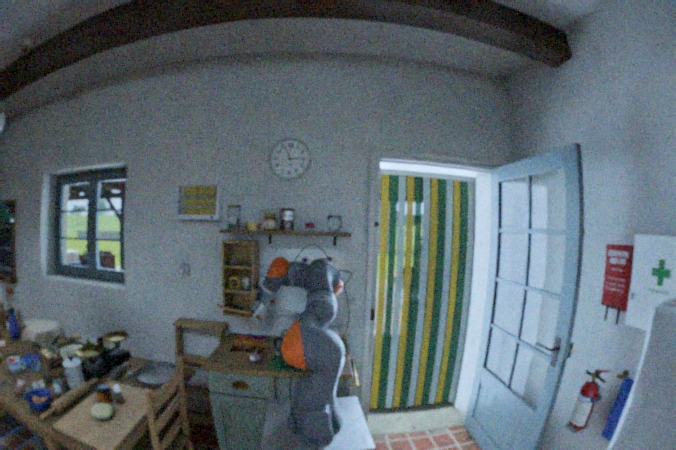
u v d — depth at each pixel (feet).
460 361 7.710
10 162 5.403
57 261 6.432
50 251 6.170
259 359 4.882
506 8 3.613
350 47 5.847
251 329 6.240
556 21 3.519
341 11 3.822
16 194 5.514
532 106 5.364
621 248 3.083
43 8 2.094
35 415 1.976
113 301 5.980
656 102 2.141
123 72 5.615
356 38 5.468
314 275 4.377
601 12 2.594
